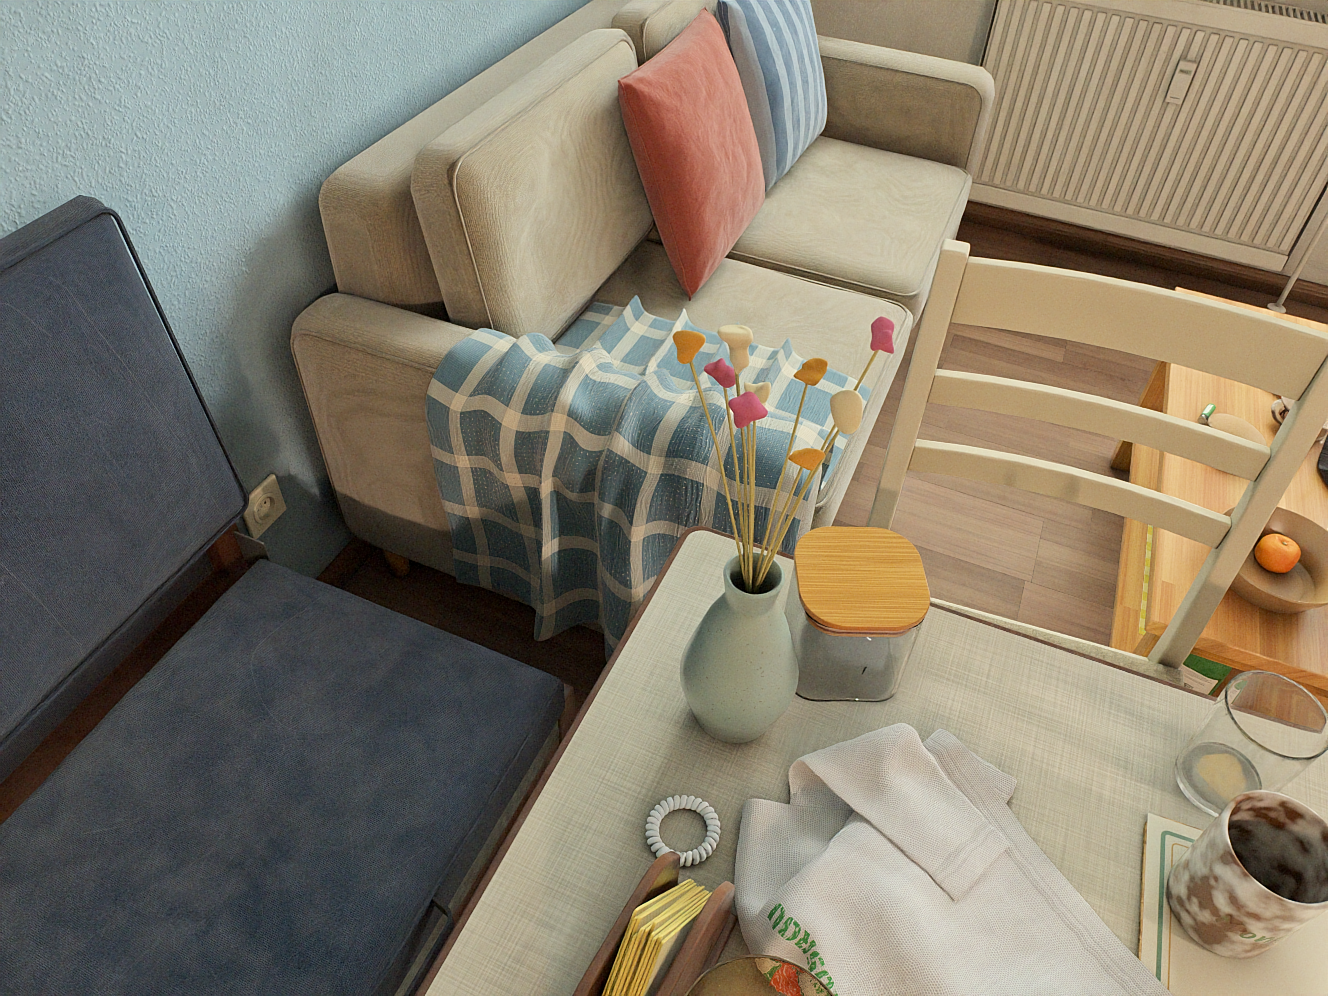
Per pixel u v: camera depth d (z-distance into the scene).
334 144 1.409
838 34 2.646
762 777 0.723
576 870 0.668
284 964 0.905
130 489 1.071
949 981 0.594
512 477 1.339
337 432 1.472
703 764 0.729
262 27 1.213
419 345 1.328
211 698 1.105
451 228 1.309
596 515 1.305
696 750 0.738
